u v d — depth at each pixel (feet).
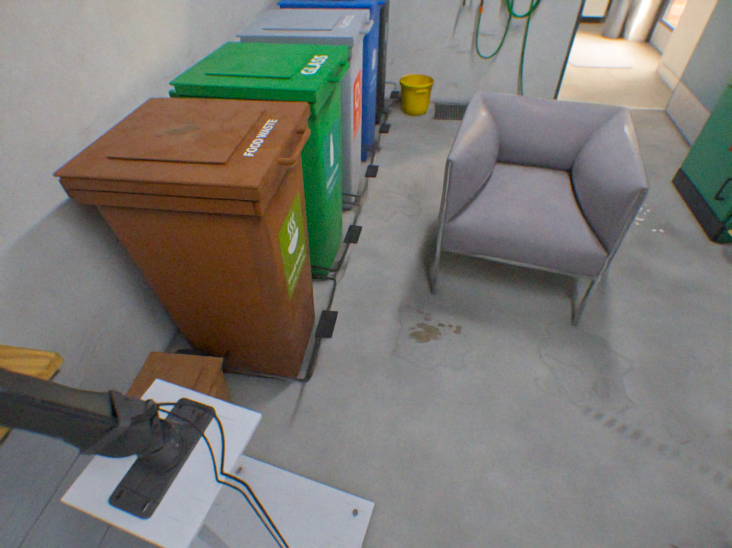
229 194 3.228
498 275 6.941
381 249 7.470
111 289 4.813
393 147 10.161
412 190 8.801
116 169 3.366
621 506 4.412
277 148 3.557
